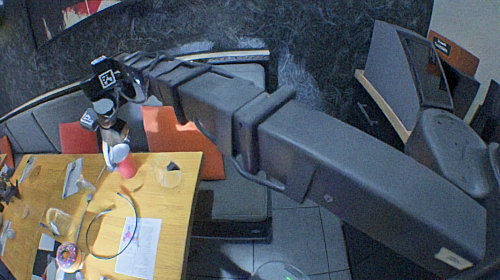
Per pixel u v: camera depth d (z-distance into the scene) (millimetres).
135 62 266
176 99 186
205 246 1149
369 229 111
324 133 124
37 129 920
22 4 335
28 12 396
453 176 92
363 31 738
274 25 760
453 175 93
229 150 166
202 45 826
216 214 841
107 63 297
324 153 112
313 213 1283
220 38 805
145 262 416
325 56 856
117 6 592
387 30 549
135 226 483
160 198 556
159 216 514
